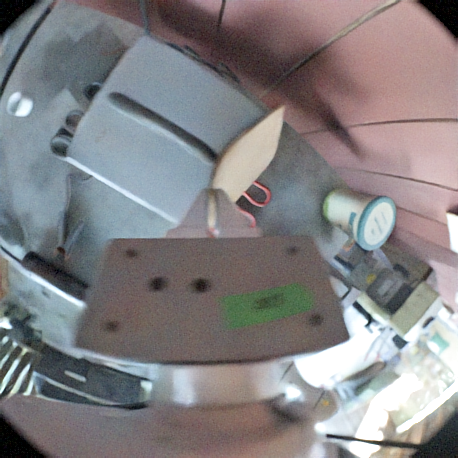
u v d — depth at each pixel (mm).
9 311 1069
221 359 61
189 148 157
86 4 274
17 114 209
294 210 420
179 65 162
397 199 490
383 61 163
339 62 225
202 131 195
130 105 132
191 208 146
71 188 314
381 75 189
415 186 359
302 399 397
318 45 216
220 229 124
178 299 78
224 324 71
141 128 182
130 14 316
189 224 132
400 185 416
